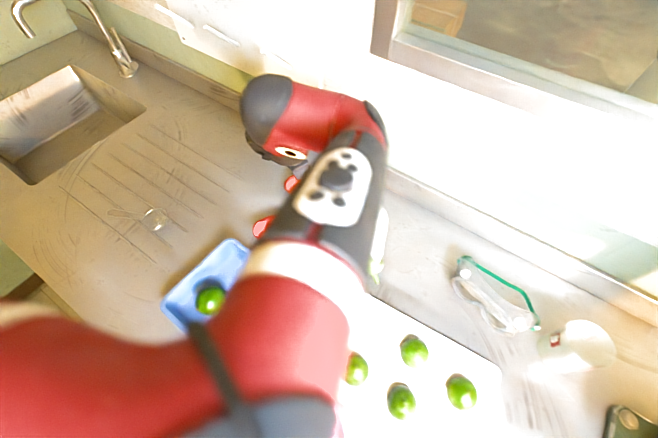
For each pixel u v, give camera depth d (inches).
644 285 23.11
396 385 21.87
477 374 22.33
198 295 23.92
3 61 42.76
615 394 22.19
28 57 43.58
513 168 22.51
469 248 28.24
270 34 26.11
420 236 28.86
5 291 57.44
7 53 42.71
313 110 16.19
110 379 5.24
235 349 5.97
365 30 21.56
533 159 21.17
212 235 28.81
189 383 5.36
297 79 28.03
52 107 43.23
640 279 22.95
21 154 42.67
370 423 21.20
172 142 35.05
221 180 32.22
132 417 4.78
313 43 24.24
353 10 21.05
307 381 6.02
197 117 37.25
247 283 7.52
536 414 21.52
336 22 22.40
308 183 10.56
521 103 19.02
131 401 4.97
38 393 4.82
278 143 18.07
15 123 40.76
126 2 35.83
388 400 21.04
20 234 28.76
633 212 19.85
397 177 29.60
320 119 16.17
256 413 5.14
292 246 8.23
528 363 23.22
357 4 20.60
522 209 24.58
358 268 8.64
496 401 21.92
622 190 19.30
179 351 6.04
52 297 61.05
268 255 8.14
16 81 40.72
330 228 8.77
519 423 21.24
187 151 34.34
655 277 22.15
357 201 10.14
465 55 19.83
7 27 41.53
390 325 24.09
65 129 45.50
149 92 39.67
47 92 42.07
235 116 37.38
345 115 15.82
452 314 25.10
